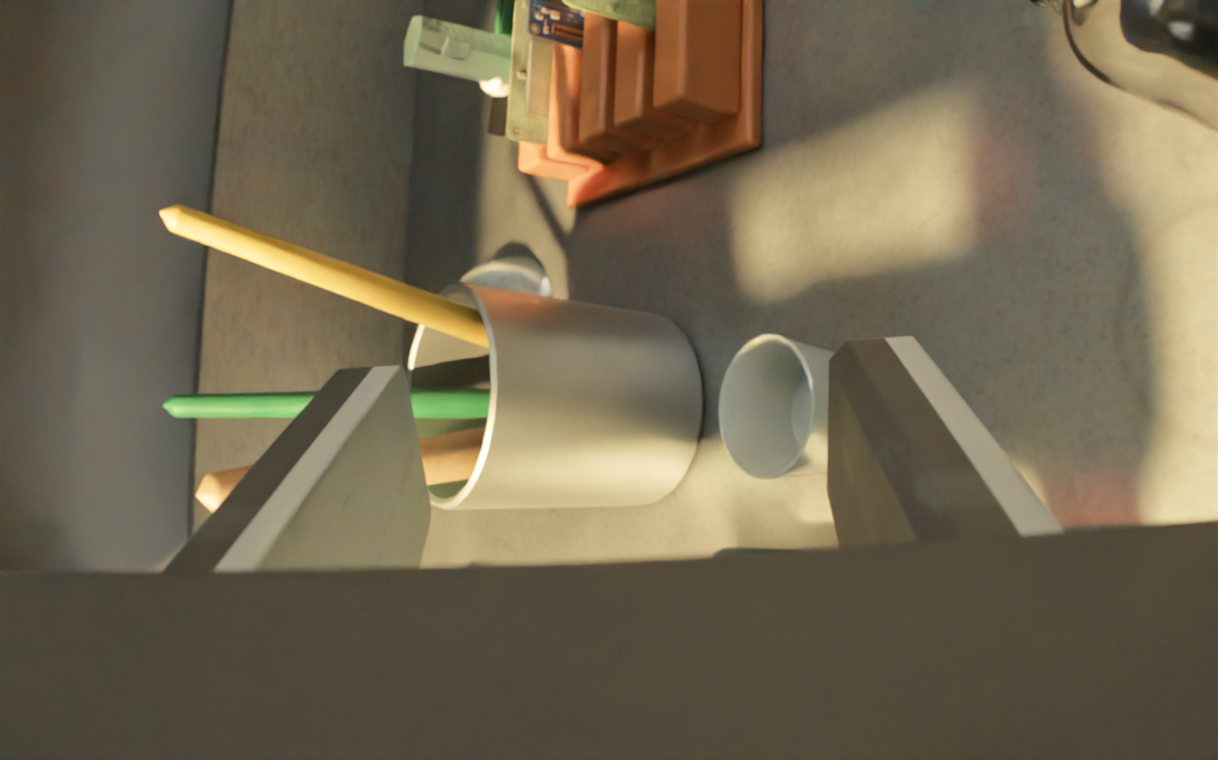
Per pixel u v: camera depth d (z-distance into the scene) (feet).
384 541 0.325
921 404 0.288
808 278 0.955
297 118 1.769
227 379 1.662
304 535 0.255
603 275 1.267
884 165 0.882
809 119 0.968
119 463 1.654
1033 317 0.741
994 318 0.772
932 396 0.293
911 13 0.863
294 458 0.283
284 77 1.761
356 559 0.295
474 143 1.638
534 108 1.213
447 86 1.762
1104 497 0.678
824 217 0.942
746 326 1.027
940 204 0.825
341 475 0.287
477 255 1.590
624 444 1.019
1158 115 0.659
